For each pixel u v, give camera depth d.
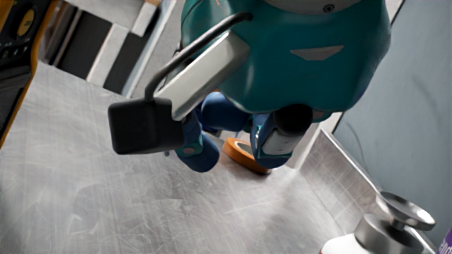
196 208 0.779
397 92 0.982
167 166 0.854
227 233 0.757
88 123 0.861
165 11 2.239
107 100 0.975
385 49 0.360
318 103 0.351
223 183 0.891
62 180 0.689
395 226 0.617
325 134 1.064
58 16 3.920
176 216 0.736
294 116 0.353
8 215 0.584
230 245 0.733
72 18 2.953
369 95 1.040
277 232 0.826
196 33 0.354
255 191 0.919
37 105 0.837
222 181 0.896
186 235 0.706
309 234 0.869
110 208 0.682
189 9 0.359
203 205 0.796
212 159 0.440
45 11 0.617
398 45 1.023
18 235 0.564
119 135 0.303
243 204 0.857
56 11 6.255
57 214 0.624
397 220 0.616
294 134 0.359
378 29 0.345
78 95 0.938
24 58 0.624
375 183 0.927
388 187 0.920
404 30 1.024
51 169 0.699
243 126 0.414
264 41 0.330
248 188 0.917
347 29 0.332
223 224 0.774
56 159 0.726
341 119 1.083
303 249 0.816
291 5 0.317
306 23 0.326
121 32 2.274
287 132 0.358
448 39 0.926
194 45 0.304
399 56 1.010
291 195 0.973
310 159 1.075
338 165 1.001
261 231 0.806
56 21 3.915
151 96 0.298
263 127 0.382
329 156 1.031
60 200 0.650
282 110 0.355
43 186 0.659
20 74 0.607
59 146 0.759
